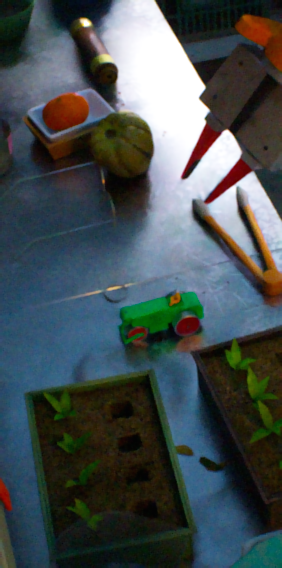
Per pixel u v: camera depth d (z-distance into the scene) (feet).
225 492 3.859
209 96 4.184
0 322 4.569
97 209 5.056
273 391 3.988
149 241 4.866
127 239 4.887
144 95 5.713
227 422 3.859
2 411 4.214
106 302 4.606
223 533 3.734
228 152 5.297
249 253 4.758
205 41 10.296
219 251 4.782
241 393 3.995
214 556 3.669
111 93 5.752
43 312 4.592
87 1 6.466
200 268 4.720
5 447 4.083
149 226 4.940
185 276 4.684
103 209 5.053
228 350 4.148
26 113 5.679
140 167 5.083
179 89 5.730
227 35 10.349
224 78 4.138
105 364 4.351
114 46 6.101
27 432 4.128
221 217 4.947
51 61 6.038
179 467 3.732
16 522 3.832
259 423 3.891
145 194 5.109
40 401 4.041
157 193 5.107
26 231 4.983
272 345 4.153
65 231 4.807
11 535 3.793
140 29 6.218
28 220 5.038
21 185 5.234
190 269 4.714
